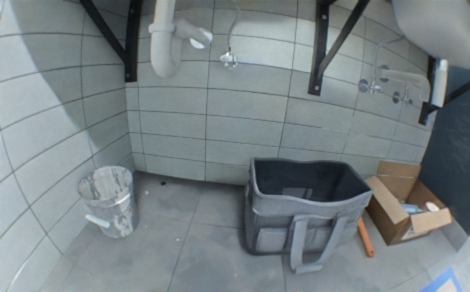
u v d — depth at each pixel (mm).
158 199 644
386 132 640
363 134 657
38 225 231
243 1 495
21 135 199
